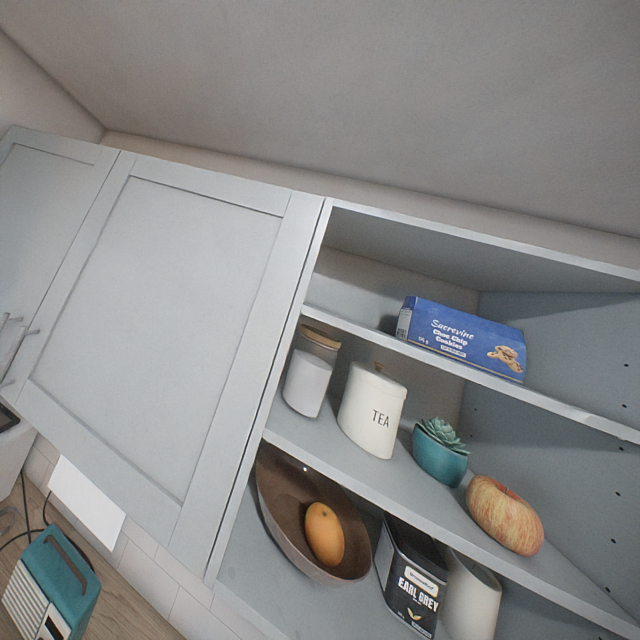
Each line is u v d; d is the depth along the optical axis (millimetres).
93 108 938
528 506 273
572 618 255
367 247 554
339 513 428
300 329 482
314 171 780
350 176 733
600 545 258
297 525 402
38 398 431
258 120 639
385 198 698
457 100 394
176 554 311
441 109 420
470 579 320
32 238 571
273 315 374
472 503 298
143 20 470
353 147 602
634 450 260
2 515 592
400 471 353
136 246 487
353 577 322
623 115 321
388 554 356
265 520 396
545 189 498
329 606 304
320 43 390
